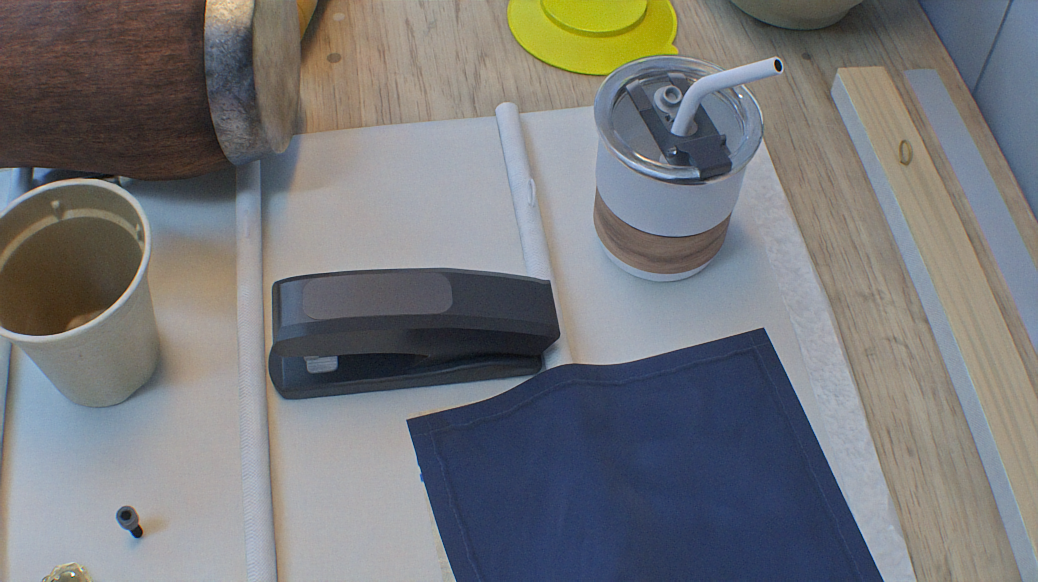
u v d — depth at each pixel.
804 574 0.500
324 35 0.702
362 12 0.715
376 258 0.600
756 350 0.571
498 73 0.685
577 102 0.672
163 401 0.545
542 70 0.687
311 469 0.527
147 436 0.533
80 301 0.563
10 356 0.555
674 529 0.509
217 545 0.502
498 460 0.530
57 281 0.545
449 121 0.658
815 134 0.665
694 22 0.720
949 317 0.566
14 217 0.509
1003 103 0.673
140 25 0.516
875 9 0.739
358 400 0.550
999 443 0.523
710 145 0.524
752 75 0.493
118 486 0.516
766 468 0.532
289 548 0.503
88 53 0.517
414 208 0.620
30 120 0.537
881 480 0.528
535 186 0.595
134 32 0.516
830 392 0.556
